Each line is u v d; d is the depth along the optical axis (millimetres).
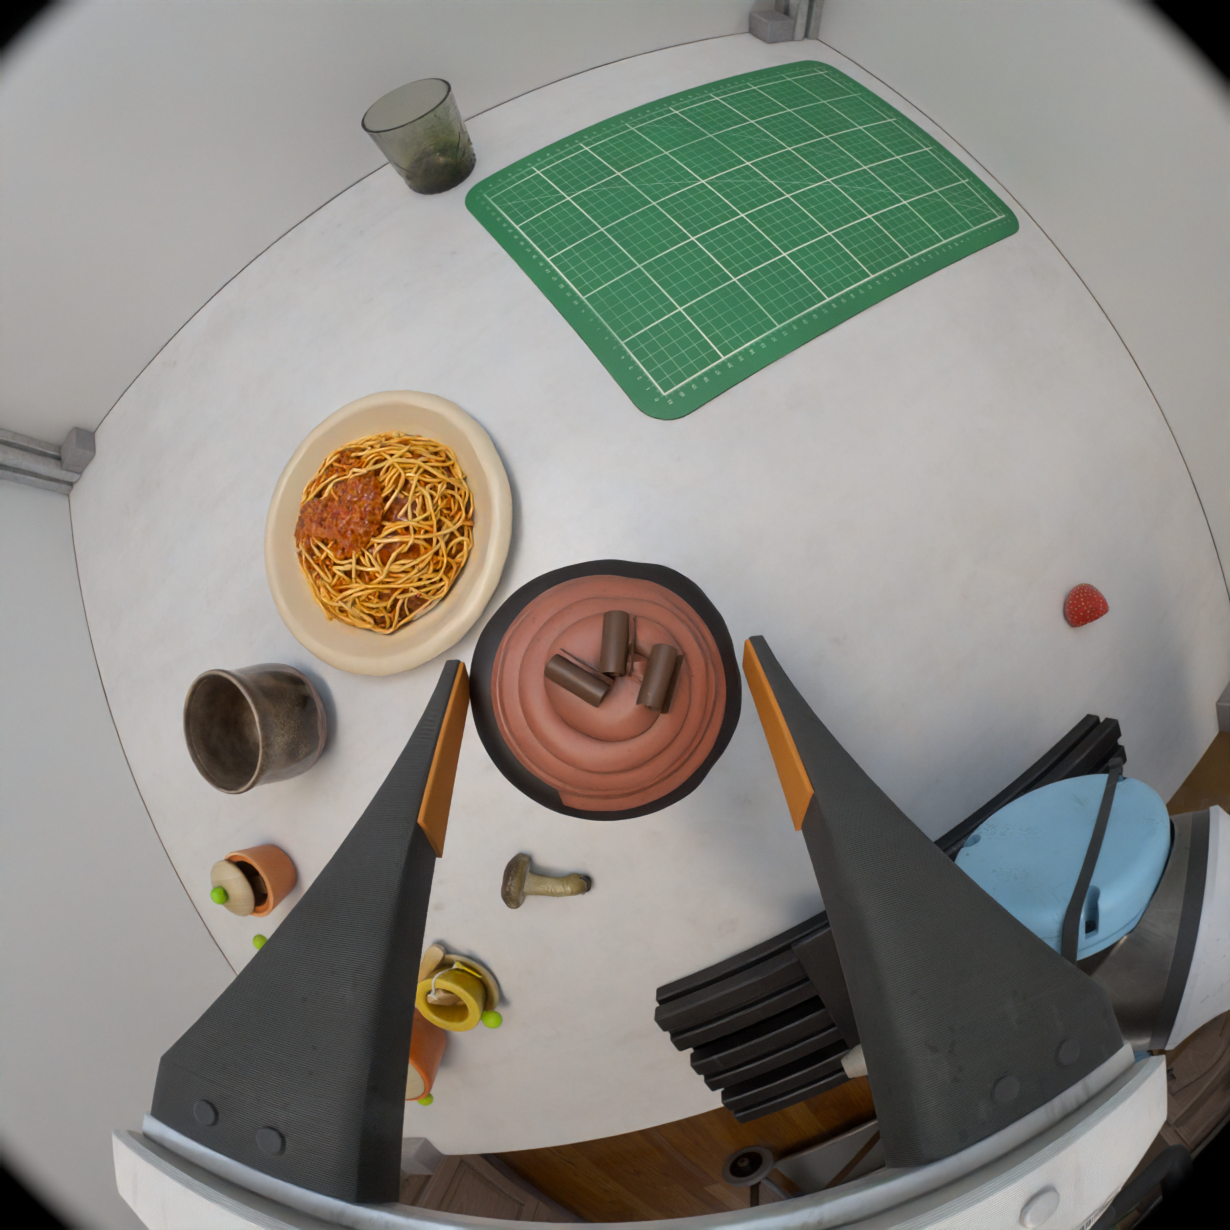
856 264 333
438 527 334
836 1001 273
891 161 330
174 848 393
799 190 340
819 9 291
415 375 374
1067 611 297
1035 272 313
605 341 354
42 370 304
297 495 369
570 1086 337
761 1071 281
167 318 393
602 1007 338
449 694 117
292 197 368
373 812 88
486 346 368
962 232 320
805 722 101
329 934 66
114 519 418
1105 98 119
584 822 345
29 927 190
